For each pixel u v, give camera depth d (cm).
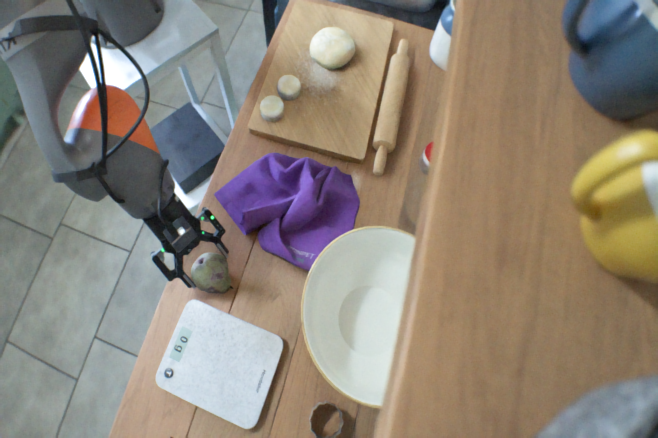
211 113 198.5
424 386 18.9
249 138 87.7
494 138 24.4
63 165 48.9
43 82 43.8
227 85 115.1
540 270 21.2
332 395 68.6
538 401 18.6
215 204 81.5
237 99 202.2
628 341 19.8
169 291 74.5
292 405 67.8
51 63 43.3
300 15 99.6
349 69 93.3
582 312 20.4
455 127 24.6
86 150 50.4
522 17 28.9
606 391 13.4
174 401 67.2
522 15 29.0
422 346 19.6
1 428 139.0
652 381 11.3
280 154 85.5
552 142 24.5
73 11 36.4
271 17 130.1
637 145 14.3
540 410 18.5
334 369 64.3
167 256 169.9
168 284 75.0
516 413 18.4
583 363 19.4
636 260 17.8
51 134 46.6
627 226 17.6
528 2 29.7
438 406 18.5
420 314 20.2
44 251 168.5
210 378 67.3
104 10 84.5
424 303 20.4
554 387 18.9
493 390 18.8
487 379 19.0
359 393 59.8
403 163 86.6
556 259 21.5
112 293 163.3
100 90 42.7
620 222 18.0
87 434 141.6
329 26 98.4
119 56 91.9
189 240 59.2
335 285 72.5
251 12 226.3
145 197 57.8
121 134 52.7
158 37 94.3
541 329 20.0
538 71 26.8
